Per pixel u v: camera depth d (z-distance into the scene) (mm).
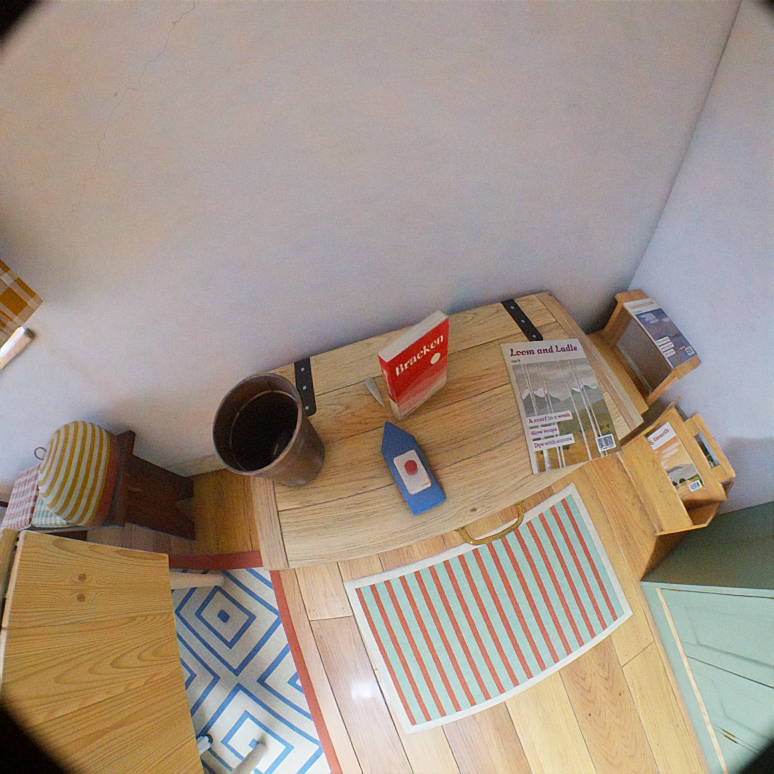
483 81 258
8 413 294
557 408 478
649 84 227
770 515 261
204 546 754
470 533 770
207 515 833
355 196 393
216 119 210
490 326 615
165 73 128
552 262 638
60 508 281
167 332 442
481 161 385
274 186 330
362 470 458
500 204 470
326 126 281
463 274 601
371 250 489
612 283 790
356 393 548
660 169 413
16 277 138
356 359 596
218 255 380
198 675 421
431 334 391
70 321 289
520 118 317
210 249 364
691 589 320
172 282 372
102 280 285
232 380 627
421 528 393
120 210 228
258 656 511
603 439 425
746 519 338
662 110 272
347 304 574
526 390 508
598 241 608
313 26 153
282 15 130
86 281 265
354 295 562
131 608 267
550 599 583
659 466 588
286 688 447
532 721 331
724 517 442
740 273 352
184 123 191
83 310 295
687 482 536
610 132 335
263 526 402
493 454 451
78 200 173
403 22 170
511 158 386
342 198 388
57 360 318
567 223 539
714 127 242
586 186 454
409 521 401
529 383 516
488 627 566
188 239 330
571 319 610
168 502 712
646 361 846
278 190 338
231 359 574
